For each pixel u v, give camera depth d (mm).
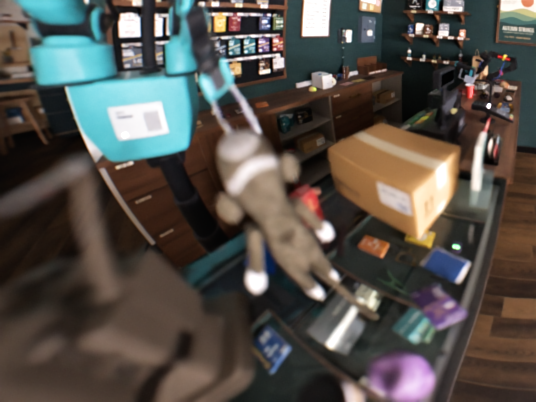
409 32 2703
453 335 167
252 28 1079
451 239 643
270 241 130
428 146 620
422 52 2826
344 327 136
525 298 732
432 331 286
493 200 641
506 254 1120
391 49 2930
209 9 629
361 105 2087
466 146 961
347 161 475
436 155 573
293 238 167
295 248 158
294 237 170
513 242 1234
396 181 435
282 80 1440
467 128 1165
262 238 121
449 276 311
